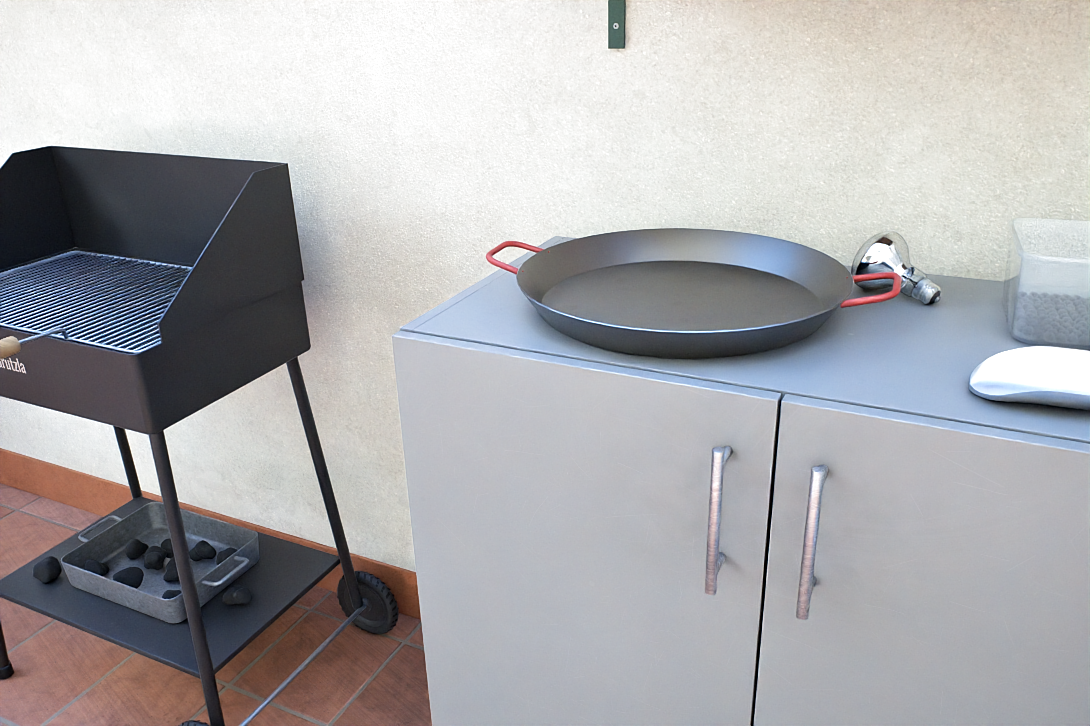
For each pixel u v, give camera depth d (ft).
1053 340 3.122
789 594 3.014
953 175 3.690
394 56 4.666
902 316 3.381
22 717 5.497
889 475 2.697
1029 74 3.441
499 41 4.371
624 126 4.247
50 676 5.818
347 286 5.404
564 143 4.418
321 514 6.306
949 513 2.657
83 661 5.940
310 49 4.886
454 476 3.506
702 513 3.050
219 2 5.044
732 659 3.226
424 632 3.938
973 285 3.681
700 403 2.895
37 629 6.254
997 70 3.483
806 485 2.834
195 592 4.610
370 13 4.635
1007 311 3.395
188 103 5.430
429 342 3.311
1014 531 2.589
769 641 3.123
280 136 5.205
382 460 5.827
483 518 3.520
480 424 3.347
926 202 3.775
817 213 3.994
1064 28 3.337
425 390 3.407
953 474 2.608
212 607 5.328
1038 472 2.497
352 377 5.669
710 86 3.998
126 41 5.469
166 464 4.371
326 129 5.038
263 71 5.085
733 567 3.075
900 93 3.665
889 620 2.880
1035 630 2.672
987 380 2.788
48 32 5.742
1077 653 2.640
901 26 3.574
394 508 5.946
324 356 5.712
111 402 4.249
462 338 3.318
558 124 4.394
